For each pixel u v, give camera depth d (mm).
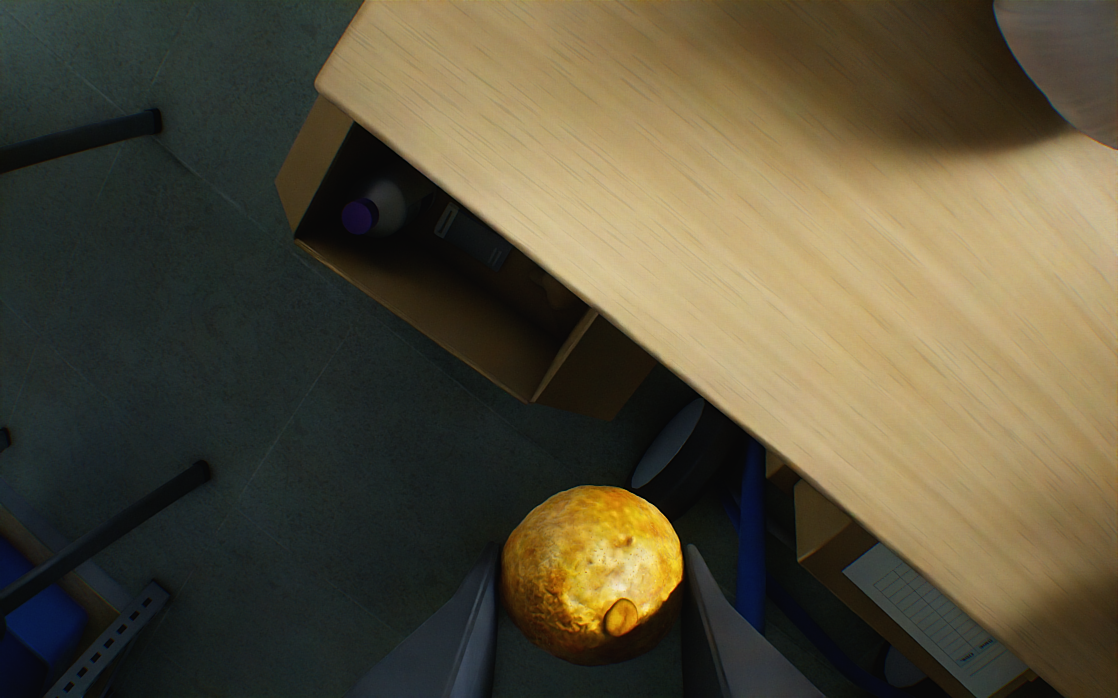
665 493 908
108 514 1369
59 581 1320
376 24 256
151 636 1455
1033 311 244
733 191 252
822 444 273
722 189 253
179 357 1222
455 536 1225
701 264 262
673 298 267
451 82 258
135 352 1237
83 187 1160
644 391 1090
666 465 937
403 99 263
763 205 252
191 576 1373
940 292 249
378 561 1271
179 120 1093
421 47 256
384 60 260
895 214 244
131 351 1238
